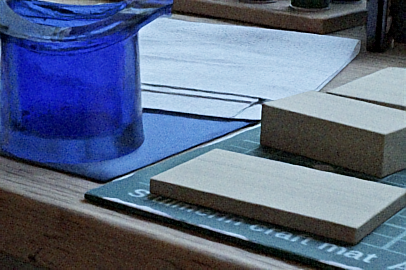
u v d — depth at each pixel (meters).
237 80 0.523
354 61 0.597
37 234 0.361
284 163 0.376
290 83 0.522
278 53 0.592
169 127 0.446
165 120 0.457
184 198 0.350
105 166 0.391
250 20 0.707
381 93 0.461
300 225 0.327
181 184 0.351
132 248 0.334
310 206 0.333
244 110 0.472
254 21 0.705
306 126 0.400
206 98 0.488
